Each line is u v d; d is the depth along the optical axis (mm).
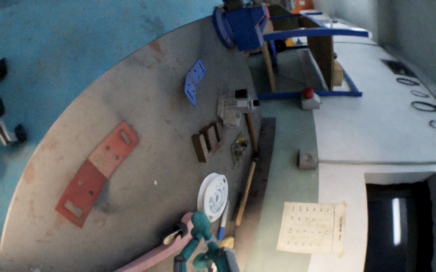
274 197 617
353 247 325
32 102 384
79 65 617
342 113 710
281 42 1056
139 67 199
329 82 781
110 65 819
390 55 763
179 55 274
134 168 204
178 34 264
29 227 59
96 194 142
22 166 342
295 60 1327
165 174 259
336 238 385
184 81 294
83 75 659
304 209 523
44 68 407
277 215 560
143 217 212
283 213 553
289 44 1688
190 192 320
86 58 647
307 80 1036
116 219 170
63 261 85
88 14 538
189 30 292
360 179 464
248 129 662
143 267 180
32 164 77
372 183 491
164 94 251
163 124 253
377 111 582
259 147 750
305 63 1220
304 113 841
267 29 1015
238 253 491
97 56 715
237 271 107
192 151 326
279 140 799
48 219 85
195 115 332
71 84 598
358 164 505
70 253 98
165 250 221
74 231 112
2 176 207
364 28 1406
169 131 266
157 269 221
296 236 470
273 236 511
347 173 514
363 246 302
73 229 112
